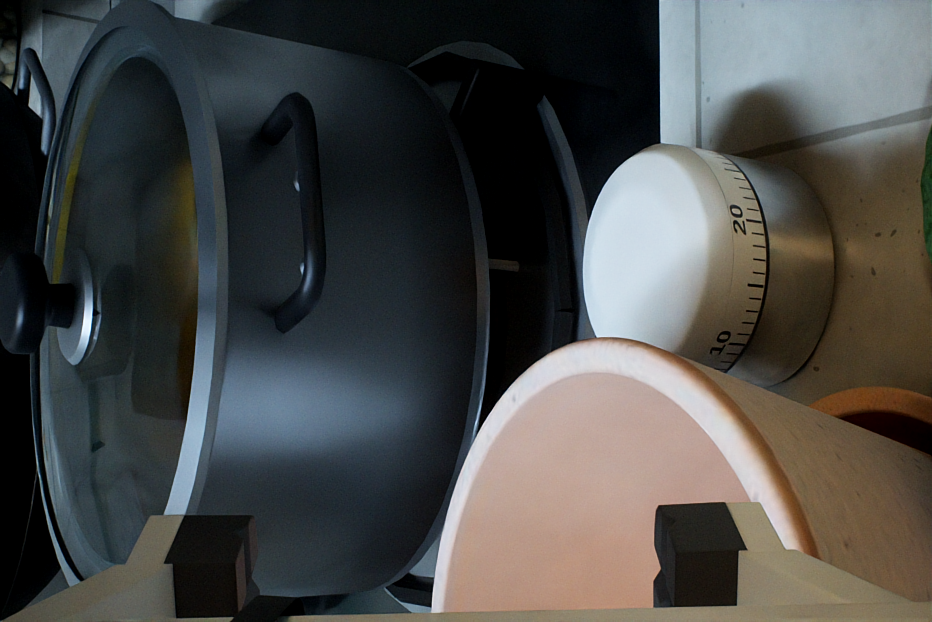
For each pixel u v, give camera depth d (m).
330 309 0.487
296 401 0.483
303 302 0.452
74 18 1.111
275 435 0.482
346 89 0.533
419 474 0.527
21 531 0.937
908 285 0.389
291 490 0.496
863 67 0.406
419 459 0.524
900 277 0.391
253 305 0.468
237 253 0.466
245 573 0.178
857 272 0.404
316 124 0.507
